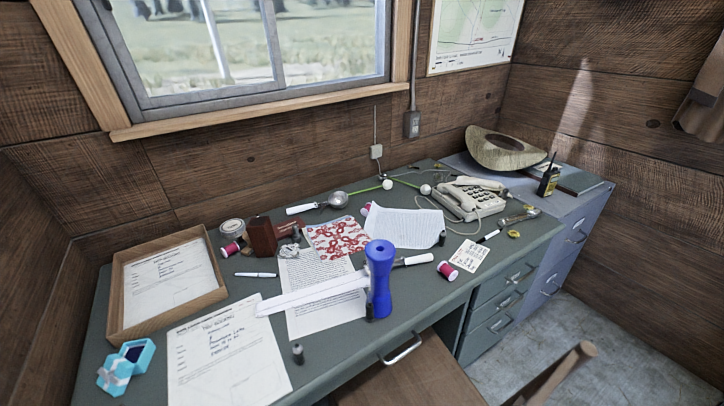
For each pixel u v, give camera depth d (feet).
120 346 2.160
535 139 4.991
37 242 2.254
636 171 3.965
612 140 4.081
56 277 2.345
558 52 4.305
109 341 2.103
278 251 2.990
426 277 2.633
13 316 1.791
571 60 4.199
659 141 3.679
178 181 3.016
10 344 1.702
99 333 2.272
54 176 2.481
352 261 2.834
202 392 1.884
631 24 3.571
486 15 4.141
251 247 2.973
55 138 2.393
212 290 2.547
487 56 4.529
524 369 4.261
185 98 2.797
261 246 2.831
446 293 2.477
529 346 4.546
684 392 3.965
